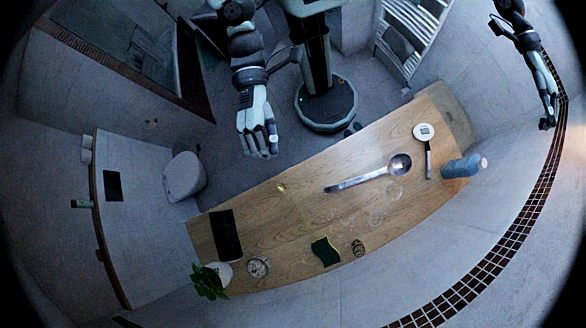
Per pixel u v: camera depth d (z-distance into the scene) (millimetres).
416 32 844
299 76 1700
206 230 696
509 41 225
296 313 359
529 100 241
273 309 419
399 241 483
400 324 170
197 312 488
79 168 674
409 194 533
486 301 79
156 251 978
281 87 1725
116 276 542
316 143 1548
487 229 206
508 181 242
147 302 630
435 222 429
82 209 599
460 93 760
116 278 533
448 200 483
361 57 1578
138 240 878
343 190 595
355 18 1138
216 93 1928
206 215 707
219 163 1753
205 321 404
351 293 354
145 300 627
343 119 1280
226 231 581
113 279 526
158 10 1436
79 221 535
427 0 562
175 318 431
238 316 418
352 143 613
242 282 618
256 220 650
